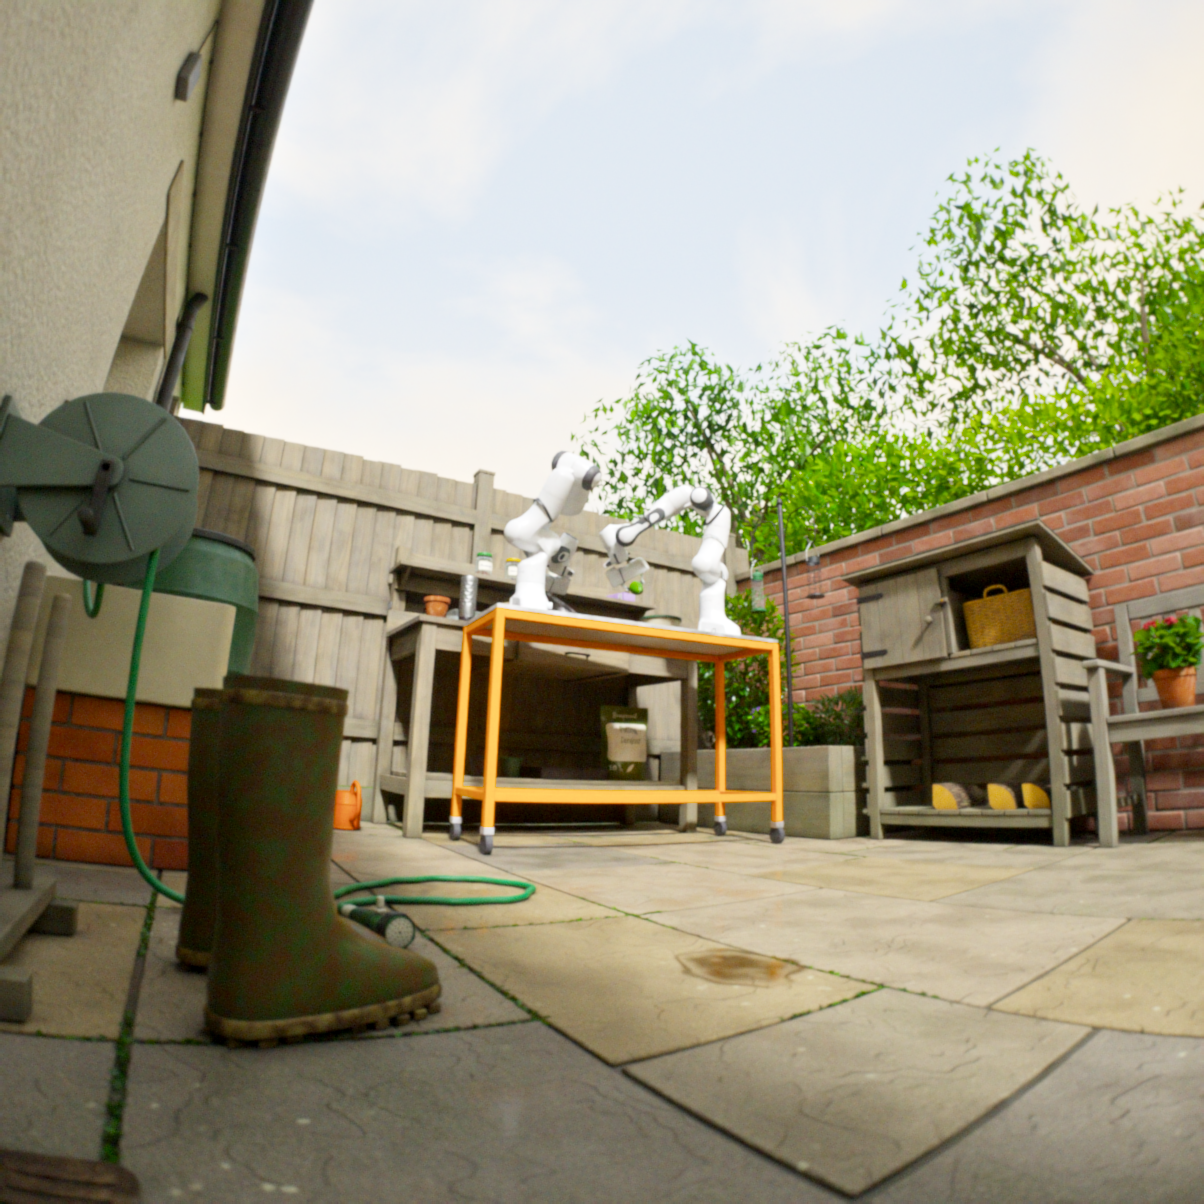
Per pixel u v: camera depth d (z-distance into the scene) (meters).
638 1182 0.381
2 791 0.592
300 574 3.057
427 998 0.703
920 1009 0.687
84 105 0.938
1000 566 2.523
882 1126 0.431
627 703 3.645
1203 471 2.044
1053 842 2.065
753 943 1.059
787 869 1.887
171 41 1.288
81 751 1.298
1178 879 1.158
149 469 1.130
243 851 0.599
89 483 1.052
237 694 0.635
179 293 2.729
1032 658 2.497
